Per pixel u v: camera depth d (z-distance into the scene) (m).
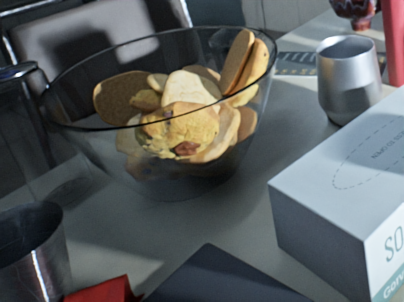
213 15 2.735
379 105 0.563
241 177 0.590
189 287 0.453
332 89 0.630
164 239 0.517
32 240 0.446
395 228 0.412
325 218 0.411
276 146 0.639
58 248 0.410
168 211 0.554
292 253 0.469
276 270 0.462
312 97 0.747
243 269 0.462
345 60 0.613
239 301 0.433
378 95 0.646
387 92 0.734
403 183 0.438
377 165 0.465
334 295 0.431
